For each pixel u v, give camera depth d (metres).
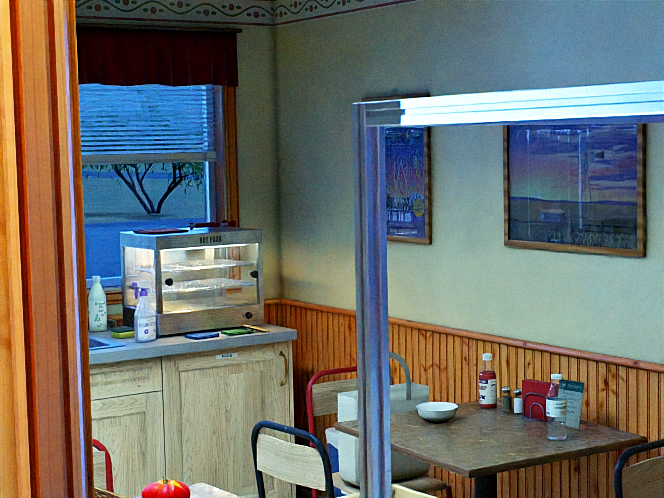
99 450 3.678
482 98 1.308
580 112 1.182
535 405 4.180
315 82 5.516
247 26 5.702
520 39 4.386
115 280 5.503
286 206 5.793
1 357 1.051
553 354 4.351
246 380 5.137
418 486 4.437
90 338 5.099
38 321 1.051
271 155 5.813
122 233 5.296
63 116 1.057
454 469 3.619
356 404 4.360
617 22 4.000
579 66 4.154
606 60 4.050
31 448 1.056
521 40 4.382
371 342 1.532
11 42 1.025
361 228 1.536
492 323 4.614
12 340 1.052
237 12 5.669
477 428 4.079
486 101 1.303
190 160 5.605
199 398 5.020
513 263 4.495
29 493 1.056
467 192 4.686
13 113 1.029
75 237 1.081
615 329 4.095
